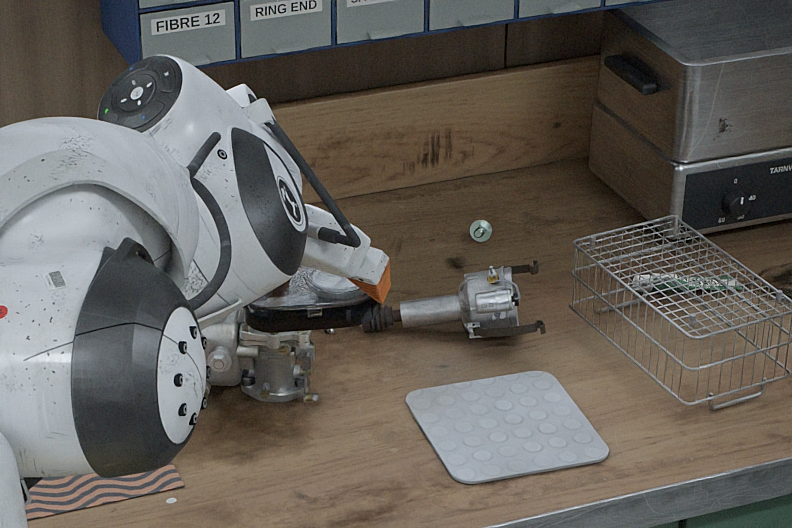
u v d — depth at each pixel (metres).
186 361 0.908
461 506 1.610
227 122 1.301
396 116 2.064
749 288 1.917
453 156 2.118
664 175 1.955
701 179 1.943
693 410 1.730
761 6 2.066
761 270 1.951
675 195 1.947
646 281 1.900
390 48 2.037
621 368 1.793
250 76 1.998
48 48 1.903
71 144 0.963
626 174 2.035
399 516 1.599
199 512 1.609
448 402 1.739
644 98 1.959
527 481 1.639
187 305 0.929
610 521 1.628
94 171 0.955
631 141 2.007
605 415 1.725
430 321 1.833
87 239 0.951
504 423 1.709
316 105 2.022
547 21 2.085
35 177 0.946
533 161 2.159
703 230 1.983
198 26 1.791
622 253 1.984
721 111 1.905
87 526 1.594
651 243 2.003
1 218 0.944
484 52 2.080
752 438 1.690
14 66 1.901
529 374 1.778
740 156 1.950
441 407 1.733
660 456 1.669
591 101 2.140
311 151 2.052
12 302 0.899
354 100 2.035
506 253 1.987
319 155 2.058
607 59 1.982
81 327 0.886
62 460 0.915
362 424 1.718
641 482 1.636
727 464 1.657
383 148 2.081
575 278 1.829
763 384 1.733
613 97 2.024
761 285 1.924
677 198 1.949
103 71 1.938
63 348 0.888
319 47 1.850
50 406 0.892
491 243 2.006
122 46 1.838
